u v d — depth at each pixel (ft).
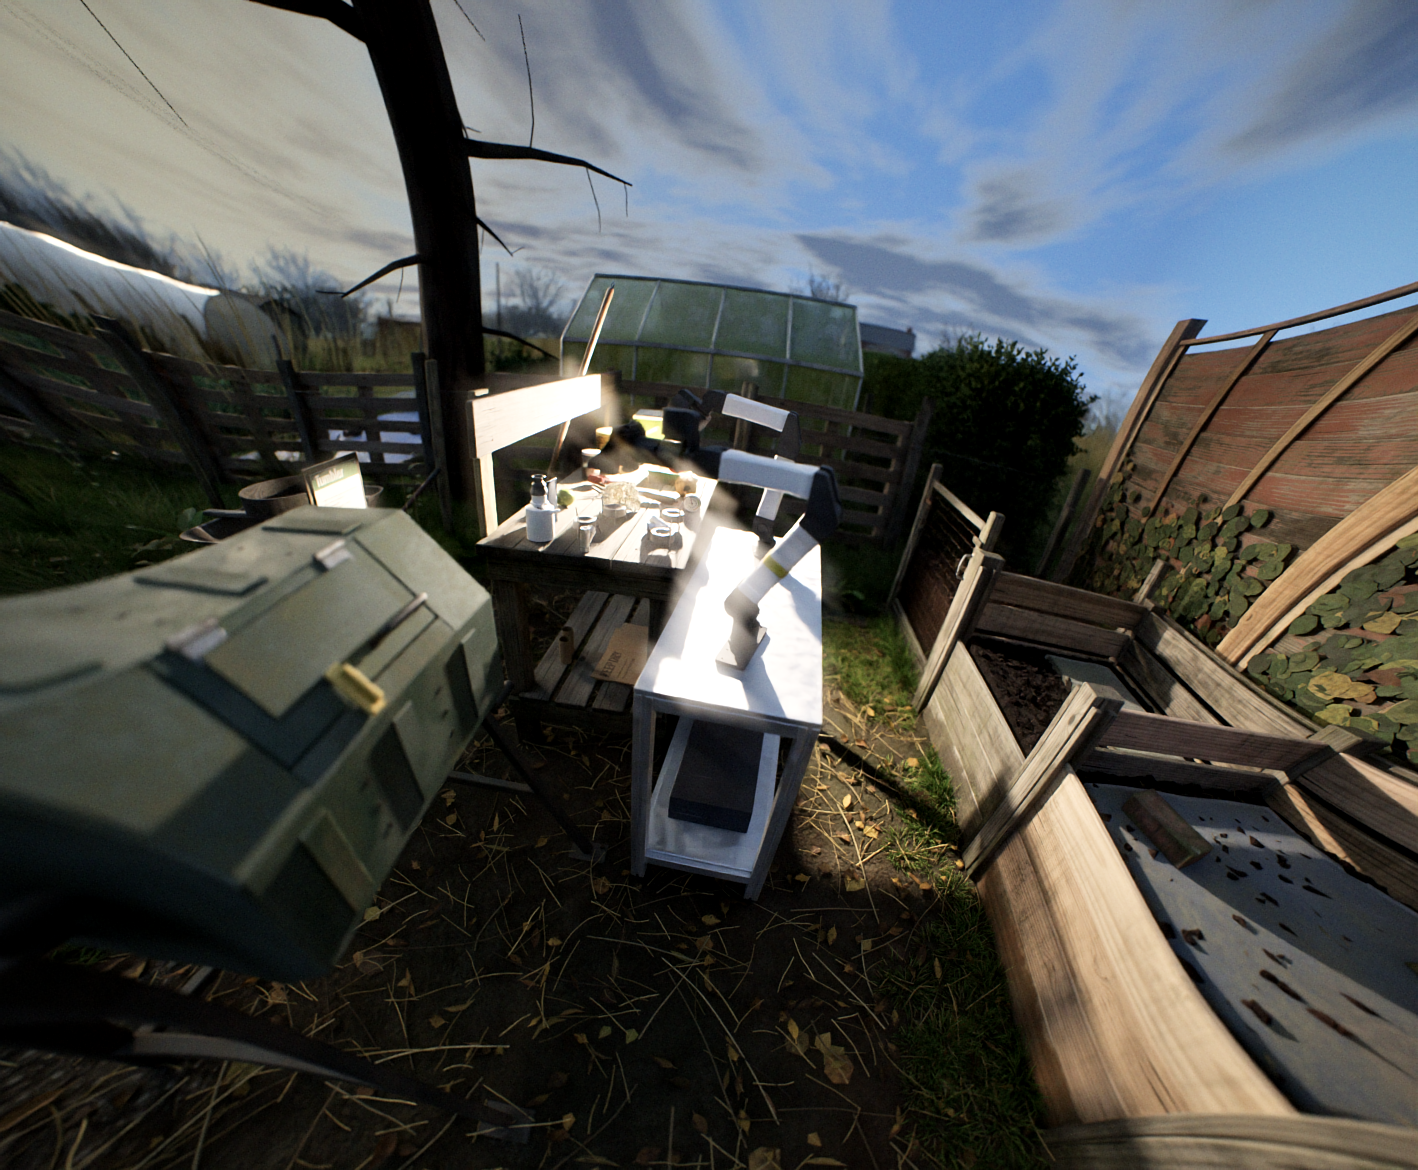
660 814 4.849
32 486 9.923
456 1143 2.813
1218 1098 2.249
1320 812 3.790
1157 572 6.021
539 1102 3.061
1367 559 4.234
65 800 1.120
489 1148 2.822
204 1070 2.925
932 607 8.012
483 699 3.023
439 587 2.614
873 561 12.242
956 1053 3.642
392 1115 2.872
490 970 3.854
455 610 2.642
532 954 4.034
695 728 5.409
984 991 4.087
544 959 4.016
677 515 4.865
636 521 5.055
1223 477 5.636
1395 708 3.929
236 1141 2.700
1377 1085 2.344
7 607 1.482
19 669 1.231
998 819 4.799
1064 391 9.062
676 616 4.083
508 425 4.122
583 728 6.347
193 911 1.518
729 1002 3.925
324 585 2.007
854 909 4.752
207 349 29.866
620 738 6.321
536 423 4.686
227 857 1.314
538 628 8.114
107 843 1.193
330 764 1.737
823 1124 3.190
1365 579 4.206
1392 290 4.614
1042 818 4.218
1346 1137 1.877
